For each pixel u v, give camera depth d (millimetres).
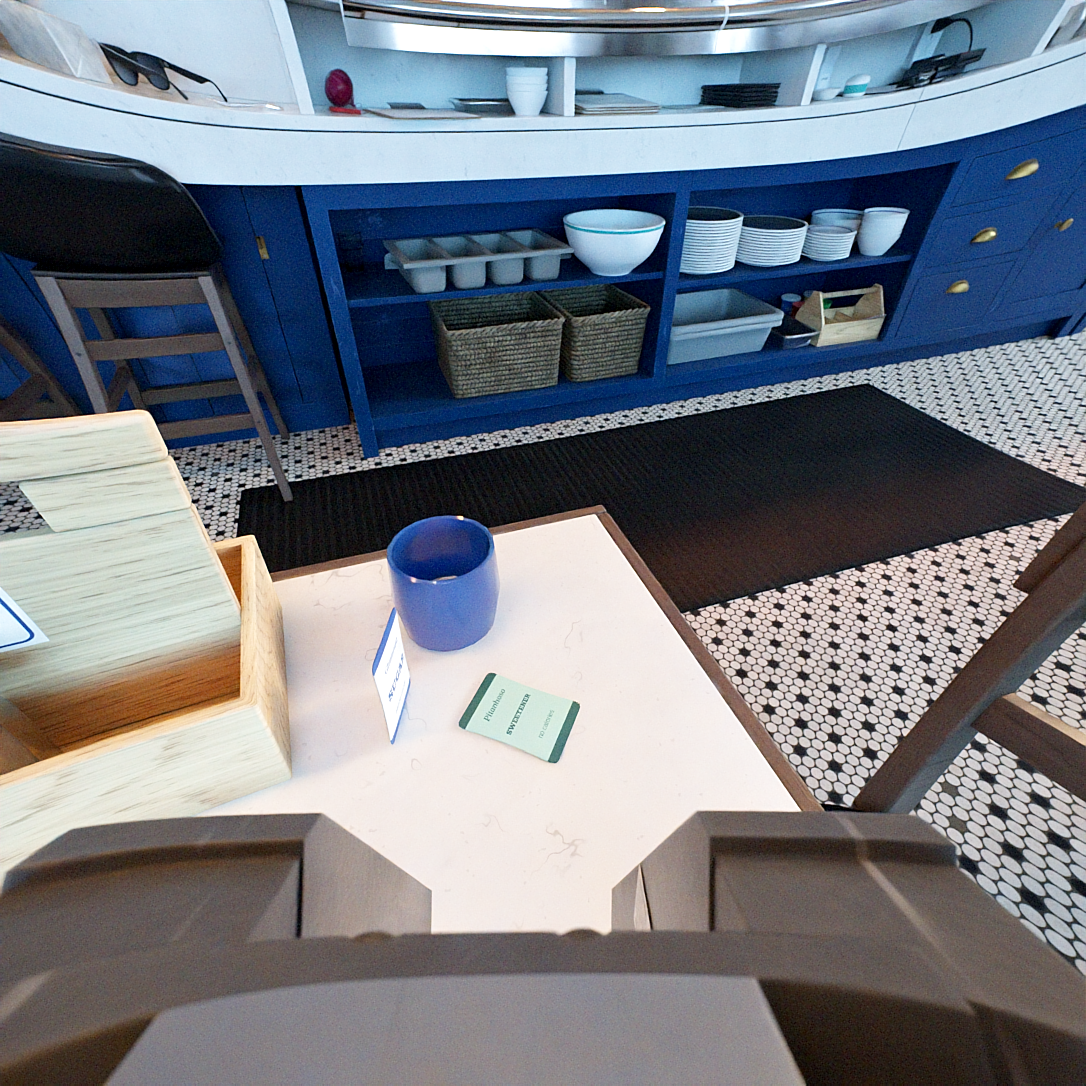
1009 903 958
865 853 62
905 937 52
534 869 265
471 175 1567
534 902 255
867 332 2452
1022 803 1074
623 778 299
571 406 2183
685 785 296
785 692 1239
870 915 54
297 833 62
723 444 2054
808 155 1853
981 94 1956
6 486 1819
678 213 1851
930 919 55
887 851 62
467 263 1742
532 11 1420
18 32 1345
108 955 51
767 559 1567
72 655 281
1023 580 469
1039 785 1101
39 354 1753
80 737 309
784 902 55
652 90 1944
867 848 62
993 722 505
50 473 234
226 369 1918
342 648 364
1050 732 480
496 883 261
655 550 1592
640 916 99
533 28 1443
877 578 1520
